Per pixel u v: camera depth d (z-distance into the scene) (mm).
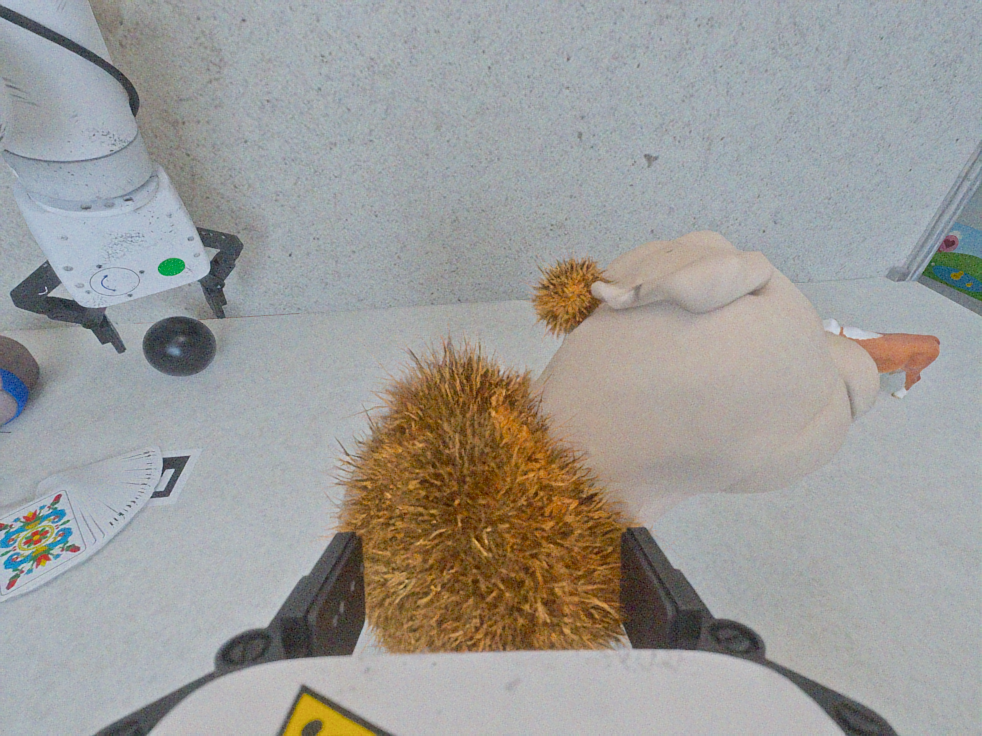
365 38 431
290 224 526
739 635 97
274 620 109
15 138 260
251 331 561
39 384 475
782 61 501
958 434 446
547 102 490
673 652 73
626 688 66
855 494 387
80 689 266
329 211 523
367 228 542
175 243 370
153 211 341
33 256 503
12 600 304
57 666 275
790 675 92
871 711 82
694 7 458
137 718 83
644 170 552
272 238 532
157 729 62
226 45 418
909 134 578
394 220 542
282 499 371
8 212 473
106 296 367
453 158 509
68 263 331
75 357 513
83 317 376
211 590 312
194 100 440
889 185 619
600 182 553
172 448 411
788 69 508
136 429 428
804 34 488
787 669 94
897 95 545
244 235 525
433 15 429
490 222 562
